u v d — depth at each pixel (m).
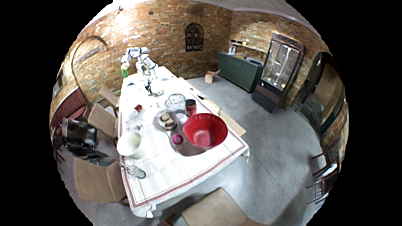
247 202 0.927
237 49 2.723
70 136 0.698
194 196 1.009
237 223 0.505
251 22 1.754
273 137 1.621
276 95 1.776
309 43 0.813
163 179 0.516
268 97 1.978
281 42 1.114
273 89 1.785
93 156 0.867
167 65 2.476
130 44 1.559
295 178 1.029
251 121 1.897
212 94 2.524
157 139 0.708
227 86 2.895
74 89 1.107
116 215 0.649
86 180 0.398
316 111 2.455
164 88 1.215
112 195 0.554
